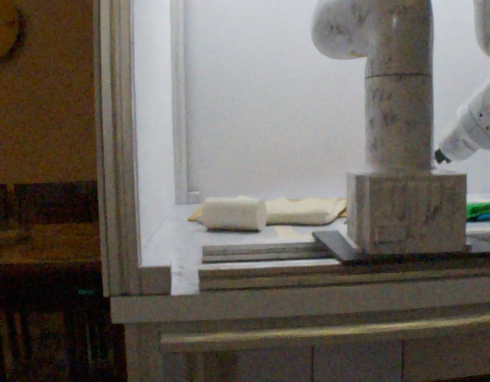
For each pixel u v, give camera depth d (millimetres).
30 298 1435
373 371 1609
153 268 507
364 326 544
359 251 544
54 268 1405
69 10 2764
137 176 516
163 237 844
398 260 520
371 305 524
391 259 519
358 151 1383
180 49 1298
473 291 531
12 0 2733
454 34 1372
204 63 1335
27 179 2828
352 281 533
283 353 1581
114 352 1459
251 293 515
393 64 555
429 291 527
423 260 521
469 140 757
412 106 557
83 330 2354
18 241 1751
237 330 535
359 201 552
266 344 530
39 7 2749
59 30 2769
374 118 576
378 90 568
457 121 767
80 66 2796
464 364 1632
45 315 2902
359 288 521
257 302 515
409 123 558
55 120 2812
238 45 1337
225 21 1329
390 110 562
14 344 2738
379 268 534
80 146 2835
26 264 1435
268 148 1366
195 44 1329
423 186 525
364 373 1607
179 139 1325
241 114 1353
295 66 1352
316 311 520
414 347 1612
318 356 1591
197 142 1352
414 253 532
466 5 1367
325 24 629
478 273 542
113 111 492
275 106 1357
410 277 537
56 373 2592
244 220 865
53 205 2852
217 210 884
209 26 1327
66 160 2836
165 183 1093
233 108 1350
